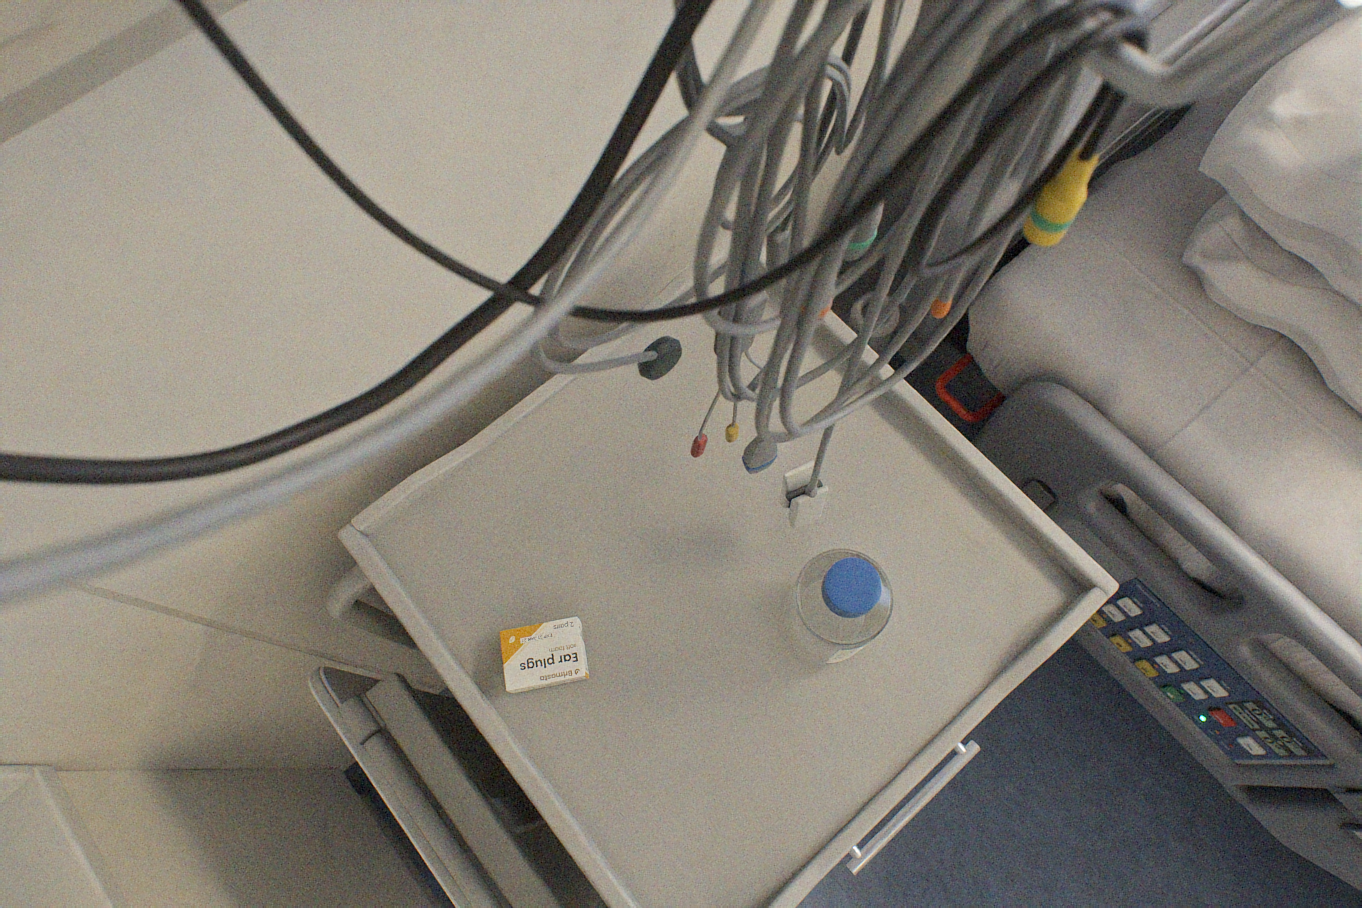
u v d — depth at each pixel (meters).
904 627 0.660
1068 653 1.606
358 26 0.450
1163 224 1.012
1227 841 1.490
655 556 0.684
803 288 0.256
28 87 0.274
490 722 0.624
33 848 0.743
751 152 0.215
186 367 0.544
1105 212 1.023
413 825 0.706
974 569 0.675
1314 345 0.893
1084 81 0.757
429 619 0.671
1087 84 0.770
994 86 0.266
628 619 0.667
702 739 0.635
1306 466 0.906
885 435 0.715
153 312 0.496
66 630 0.660
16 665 0.651
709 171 0.807
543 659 0.636
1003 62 0.185
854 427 0.719
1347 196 0.752
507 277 0.711
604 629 0.665
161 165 0.433
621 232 0.184
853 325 1.225
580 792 0.625
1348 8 0.143
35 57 0.269
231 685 0.926
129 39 0.286
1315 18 0.146
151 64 0.393
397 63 0.483
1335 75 0.777
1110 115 0.216
